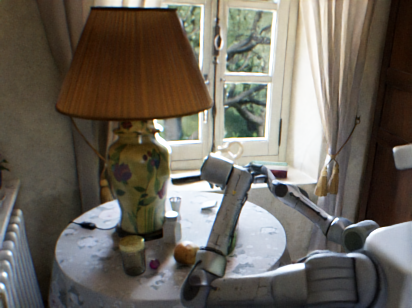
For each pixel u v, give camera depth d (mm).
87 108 1061
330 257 855
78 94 1065
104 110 1064
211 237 1128
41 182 1719
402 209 2295
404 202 2271
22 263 1318
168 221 1387
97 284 1173
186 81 1185
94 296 1163
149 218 1397
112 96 1062
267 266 1392
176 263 1328
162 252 1369
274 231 1599
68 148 1719
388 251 875
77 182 1805
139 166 1278
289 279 879
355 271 880
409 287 842
